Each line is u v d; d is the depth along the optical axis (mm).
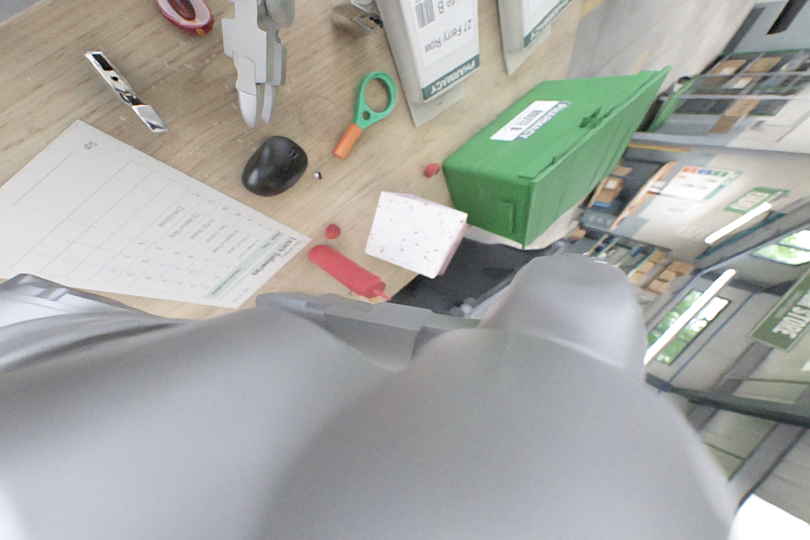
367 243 550
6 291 96
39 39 179
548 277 79
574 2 462
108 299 123
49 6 174
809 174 3126
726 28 3553
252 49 174
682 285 5455
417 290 1049
